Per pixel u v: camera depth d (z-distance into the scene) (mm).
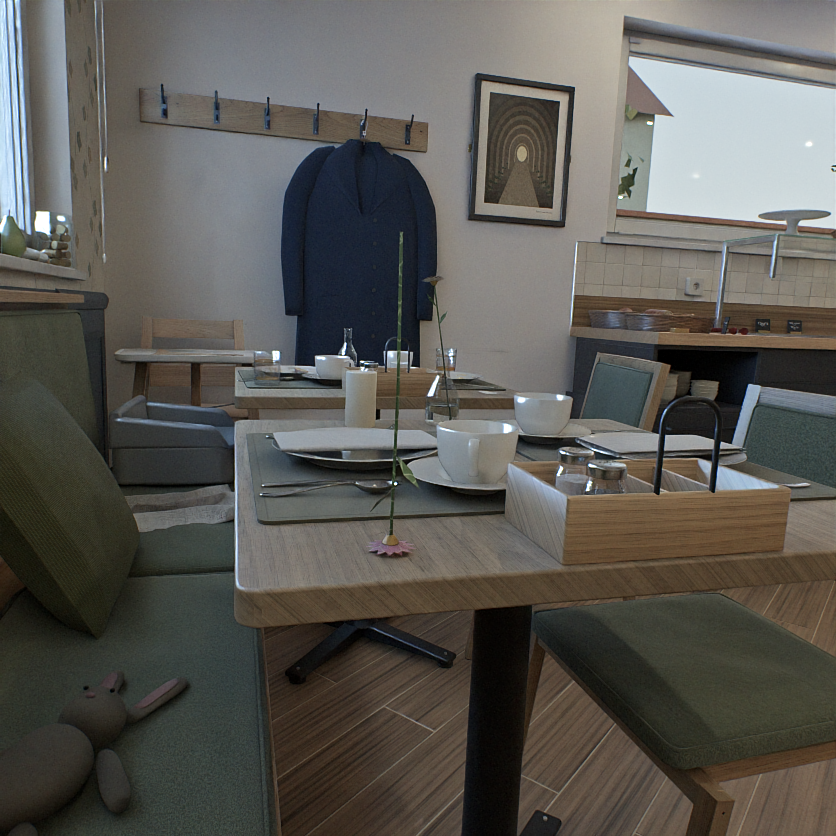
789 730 818
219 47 2608
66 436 1076
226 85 2636
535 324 3143
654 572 531
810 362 2760
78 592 951
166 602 1081
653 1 3040
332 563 502
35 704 791
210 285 2739
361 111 2784
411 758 1420
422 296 2891
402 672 1757
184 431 1728
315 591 459
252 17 2621
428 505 650
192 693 831
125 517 1147
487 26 2864
